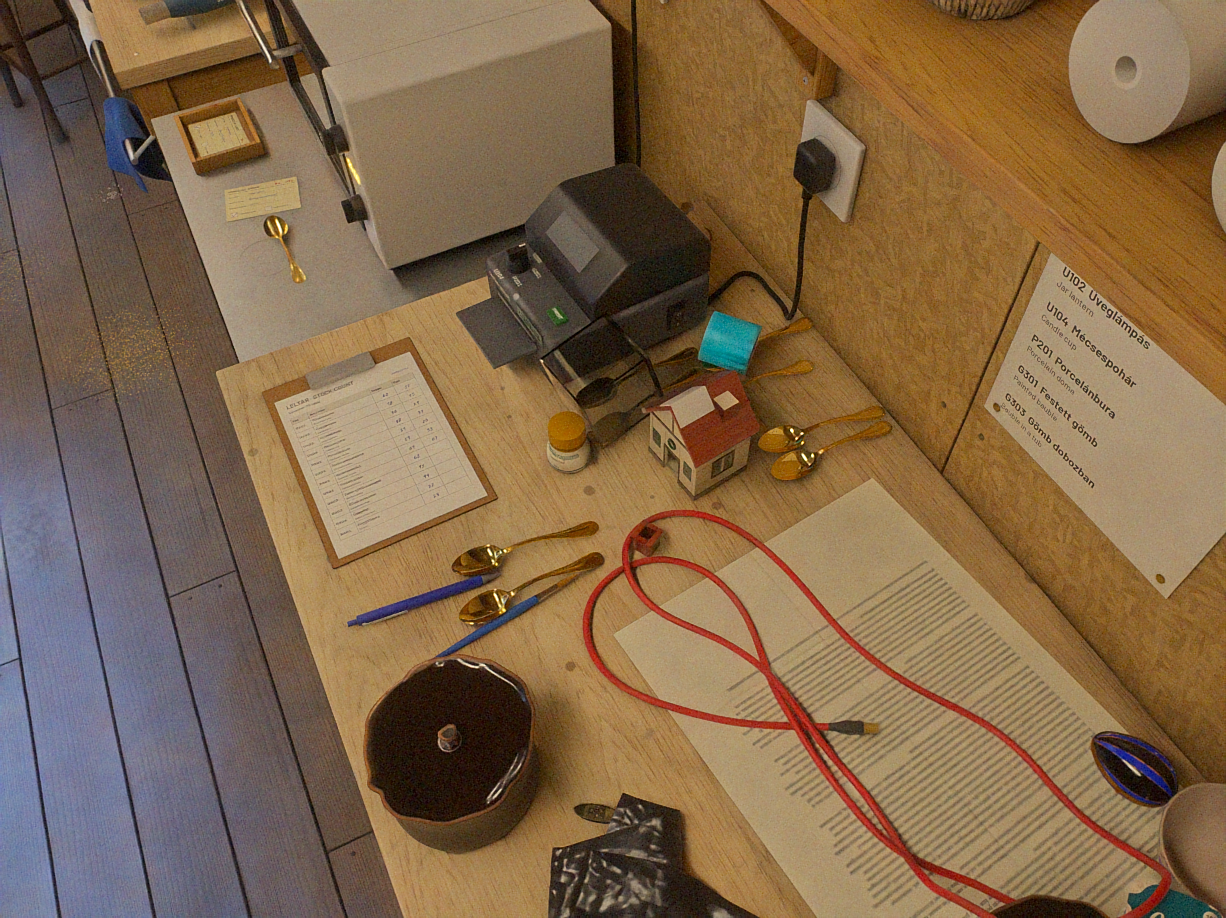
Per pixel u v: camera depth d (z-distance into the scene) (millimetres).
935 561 894
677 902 710
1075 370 736
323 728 1751
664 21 1125
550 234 1002
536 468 966
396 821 768
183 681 1810
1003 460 860
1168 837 734
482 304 1039
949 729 801
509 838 758
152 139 1660
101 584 1935
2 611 1905
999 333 803
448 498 943
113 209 2614
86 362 2288
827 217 970
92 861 1624
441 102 1117
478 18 1157
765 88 984
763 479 953
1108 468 743
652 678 833
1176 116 445
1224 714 732
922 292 875
